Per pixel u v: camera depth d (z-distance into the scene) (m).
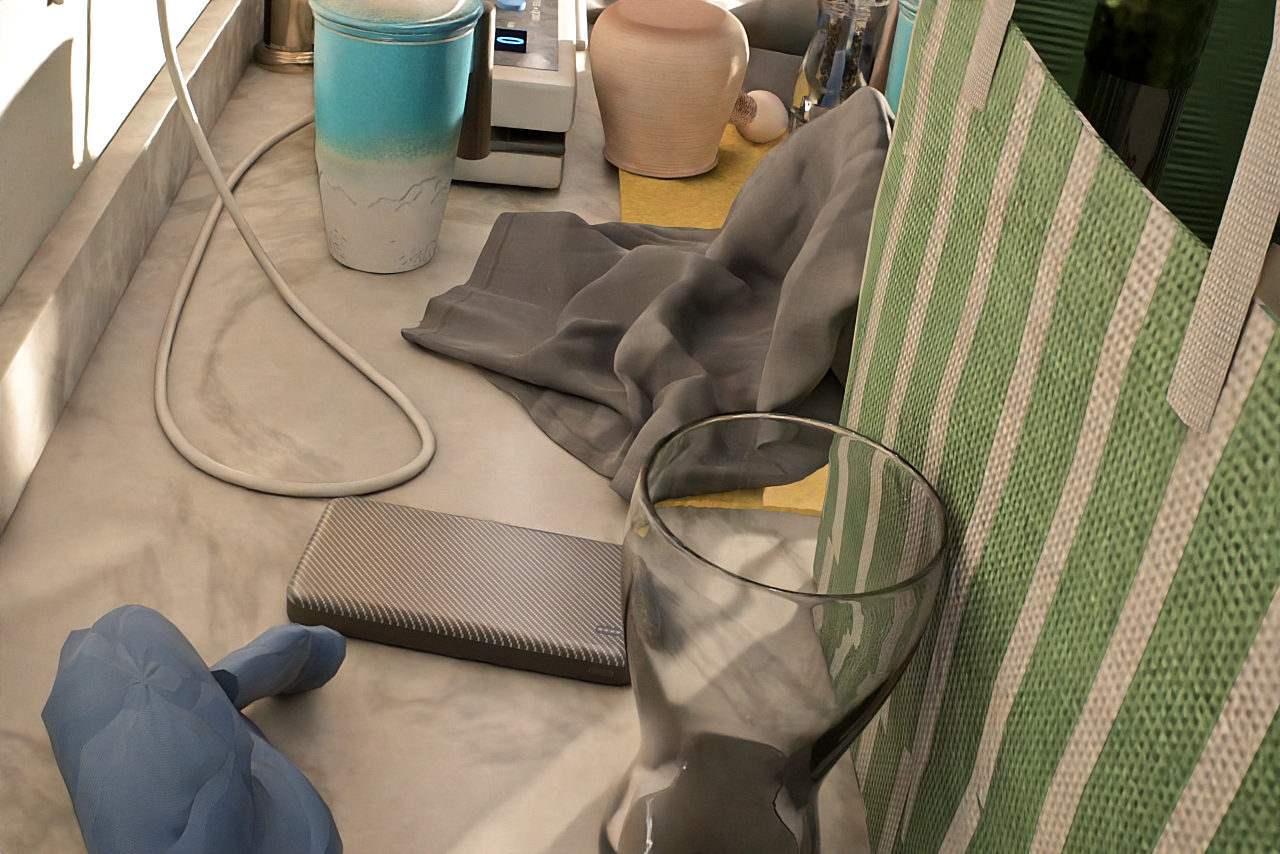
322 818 0.404
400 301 0.740
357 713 0.495
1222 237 0.243
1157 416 0.269
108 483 0.581
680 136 0.885
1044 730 0.314
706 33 0.854
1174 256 0.267
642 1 0.893
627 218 0.852
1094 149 0.308
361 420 0.646
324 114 0.714
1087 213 0.309
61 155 0.641
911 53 0.465
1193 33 0.390
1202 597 0.246
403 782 0.472
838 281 0.617
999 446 0.359
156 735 0.390
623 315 0.717
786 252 0.710
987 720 0.355
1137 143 0.410
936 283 0.418
